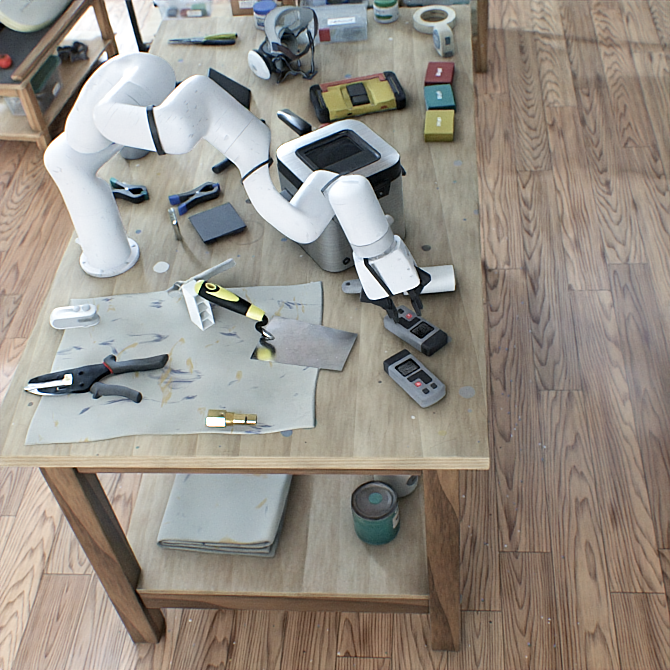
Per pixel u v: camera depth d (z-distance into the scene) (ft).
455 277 6.116
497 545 8.033
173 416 5.645
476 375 5.670
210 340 6.066
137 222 6.995
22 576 8.220
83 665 7.595
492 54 13.607
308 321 6.108
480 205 11.236
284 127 7.707
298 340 5.980
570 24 14.011
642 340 9.518
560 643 7.383
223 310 6.251
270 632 7.656
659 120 12.127
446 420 5.451
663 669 7.170
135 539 7.429
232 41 8.700
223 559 7.235
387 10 8.673
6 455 5.554
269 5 8.789
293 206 5.167
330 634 7.599
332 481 7.654
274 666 7.452
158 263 6.647
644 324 9.668
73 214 6.289
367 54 8.406
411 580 6.974
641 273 10.193
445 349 5.840
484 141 12.134
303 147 6.289
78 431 5.625
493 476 8.527
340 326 6.058
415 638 7.514
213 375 5.851
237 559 7.224
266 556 7.209
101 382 5.811
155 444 5.512
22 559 8.341
